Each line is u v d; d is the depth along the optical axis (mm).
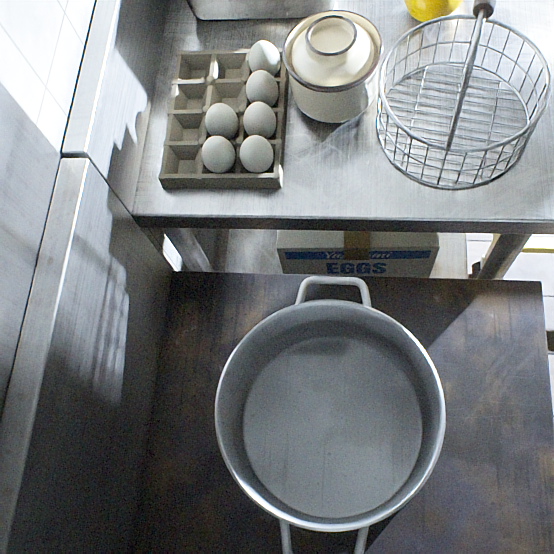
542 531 763
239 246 1385
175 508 821
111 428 727
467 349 855
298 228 787
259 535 798
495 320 866
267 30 871
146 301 836
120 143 741
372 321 697
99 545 702
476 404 827
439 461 806
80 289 634
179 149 792
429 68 817
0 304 546
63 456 607
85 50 699
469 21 838
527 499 778
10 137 554
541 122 769
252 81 769
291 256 1174
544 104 677
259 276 930
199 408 867
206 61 844
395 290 898
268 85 771
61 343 596
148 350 850
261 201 772
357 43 717
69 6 664
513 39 819
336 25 734
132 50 771
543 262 1531
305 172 780
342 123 801
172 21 897
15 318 571
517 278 1523
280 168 769
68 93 667
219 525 807
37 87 603
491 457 801
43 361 566
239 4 845
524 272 1527
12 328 567
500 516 774
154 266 864
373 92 764
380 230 776
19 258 575
